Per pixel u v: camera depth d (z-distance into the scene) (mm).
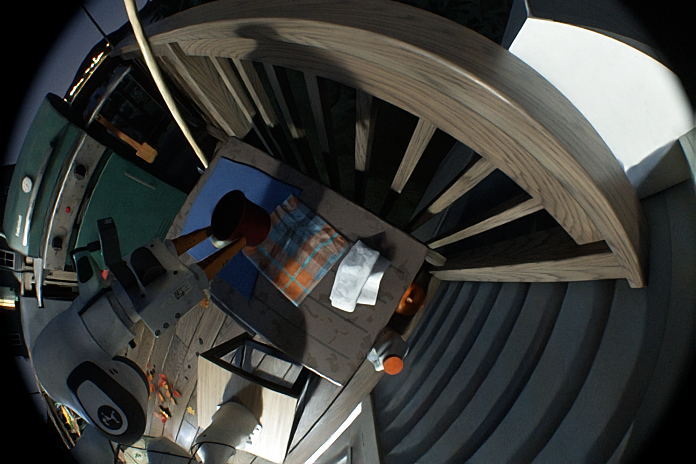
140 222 703
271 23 152
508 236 639
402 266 506
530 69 137
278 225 514
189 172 1133
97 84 347
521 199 323
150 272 169
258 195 534
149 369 880
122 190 533
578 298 250
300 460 819
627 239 106
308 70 271
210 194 535
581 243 224
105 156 388
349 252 504
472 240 927
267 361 948
